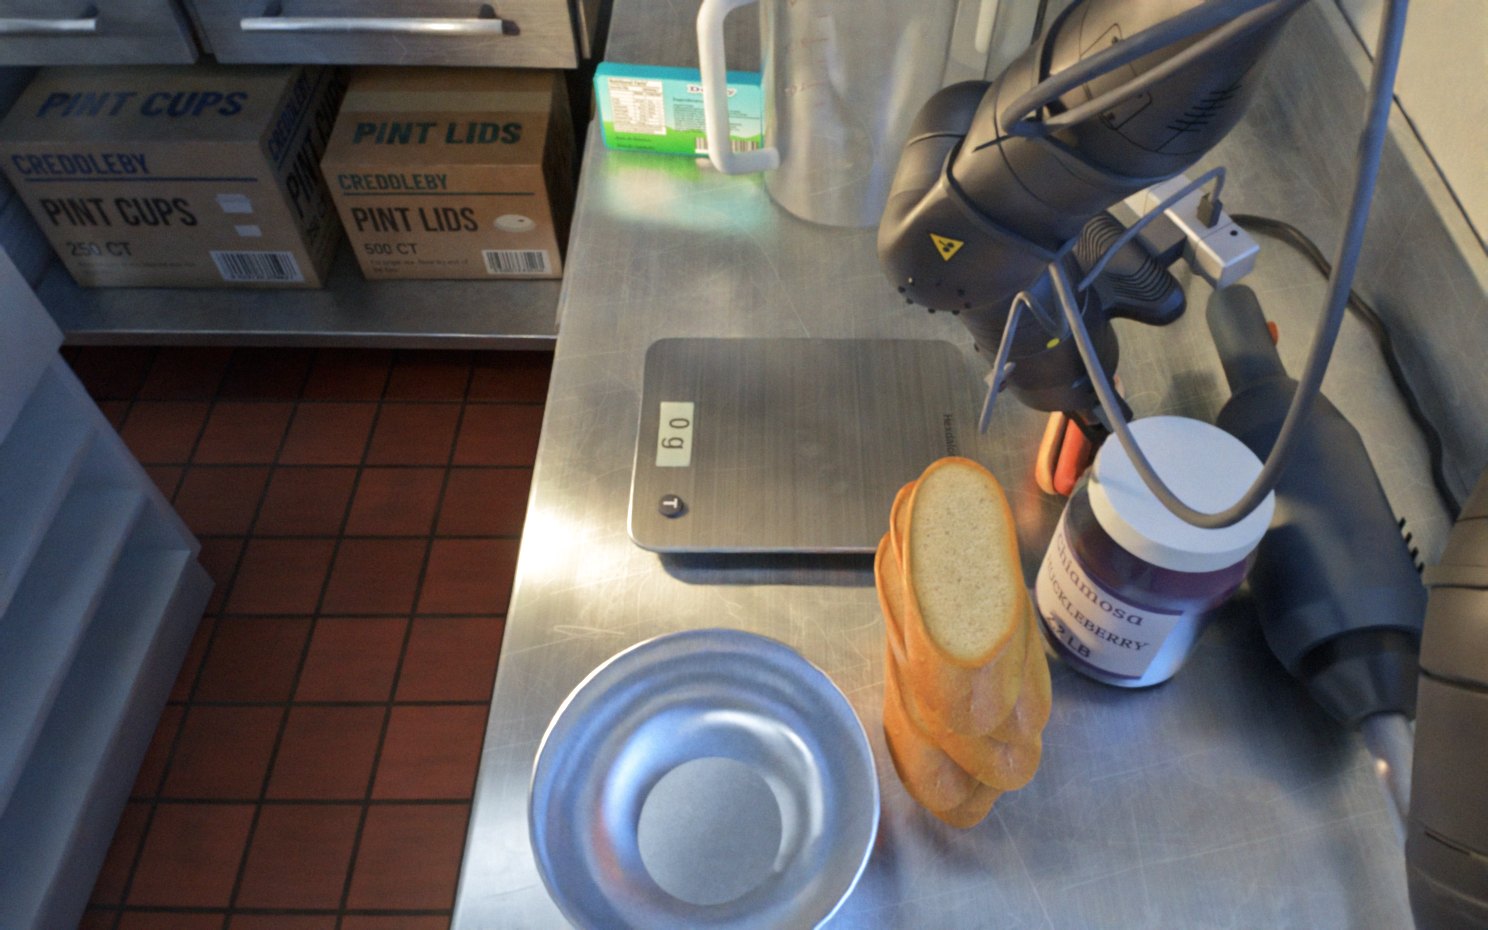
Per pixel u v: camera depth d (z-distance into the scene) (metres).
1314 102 0.996
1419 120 0.875
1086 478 0.650
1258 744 0.653
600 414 0.802
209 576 1.713
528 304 1.831
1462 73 0.817
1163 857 0.611
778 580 0.715
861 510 0.731
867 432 0.774
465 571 1.756
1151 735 0.655
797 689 0.618
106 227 1.727
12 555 1.245
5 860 1.326
